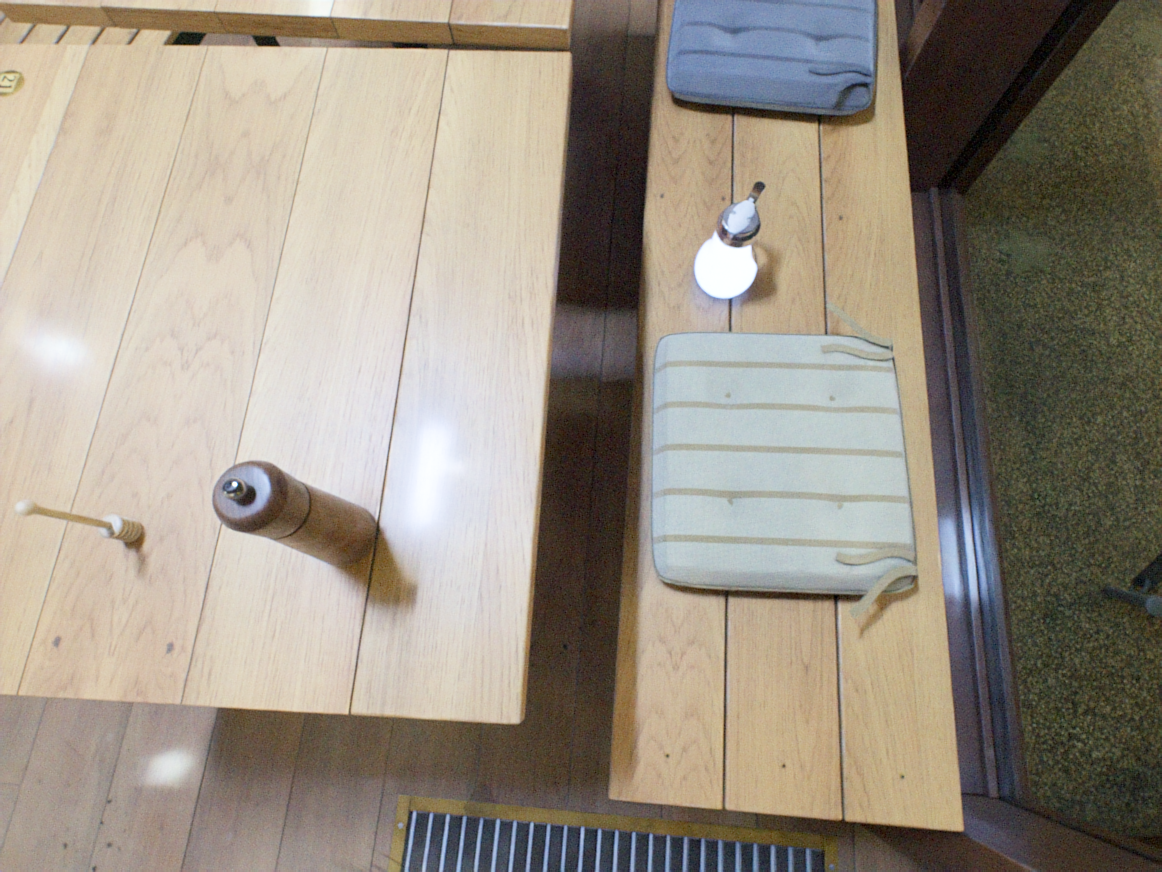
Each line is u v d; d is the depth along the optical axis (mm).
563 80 695
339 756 1186
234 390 596
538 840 1137
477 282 623
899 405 868
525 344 602
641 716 794
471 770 1173
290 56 716
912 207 1353
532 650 1232
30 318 625
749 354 861
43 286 636
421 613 531
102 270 639
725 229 831
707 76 1016
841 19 1030
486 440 575
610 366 1405
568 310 1449
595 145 1583
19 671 526
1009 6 970
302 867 1134
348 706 511
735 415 836
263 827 1155
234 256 640
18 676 525
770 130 1054
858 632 817
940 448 1195
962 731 1052
